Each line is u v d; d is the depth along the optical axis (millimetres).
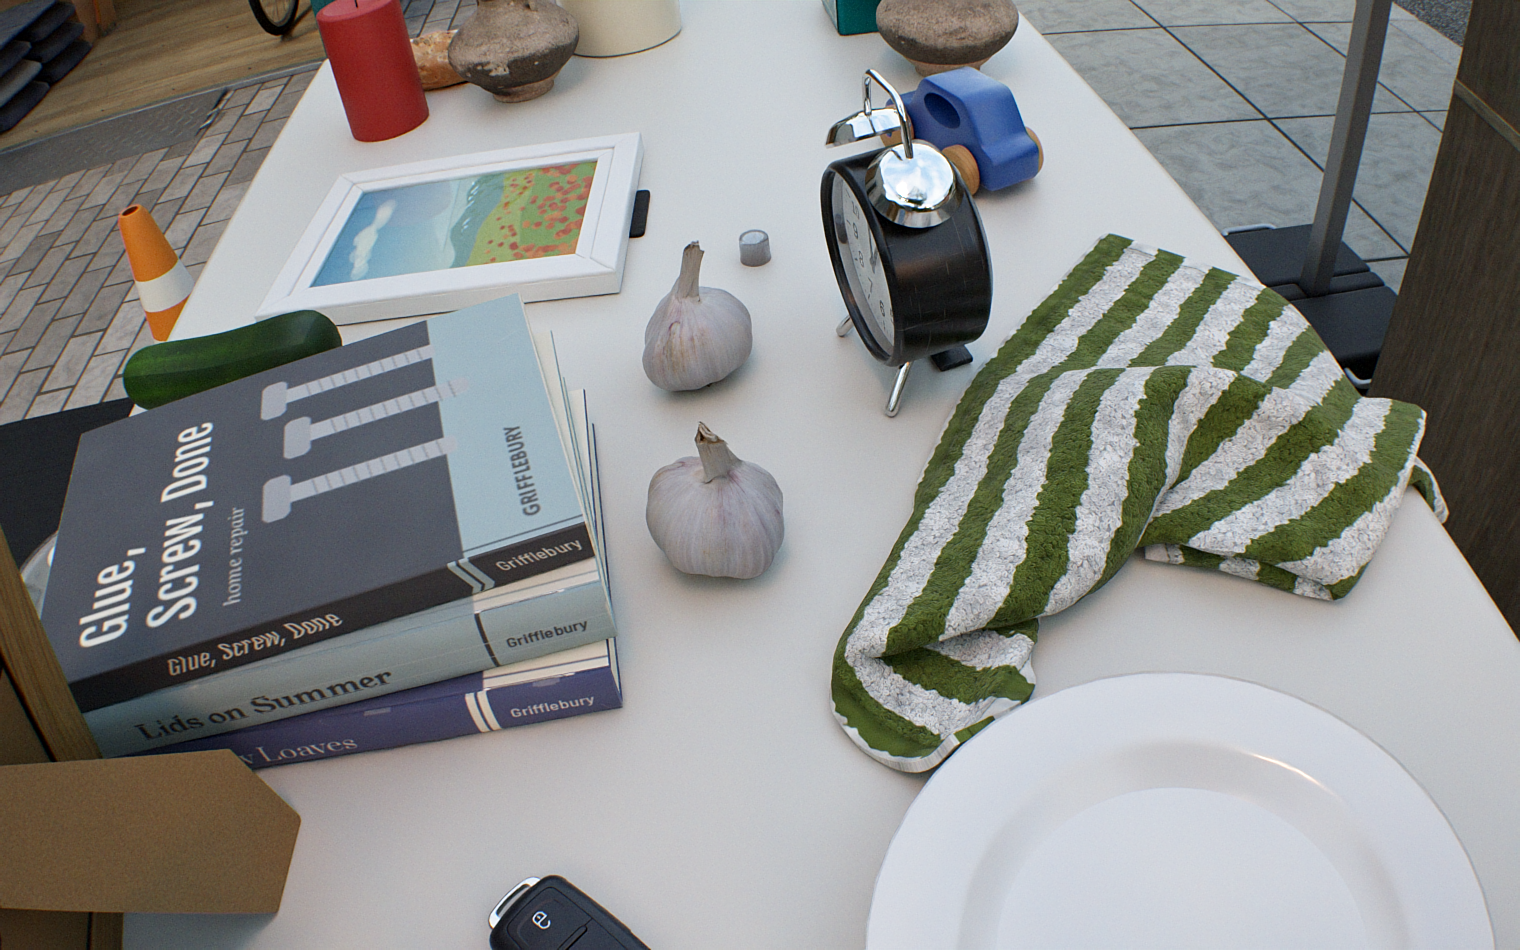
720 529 409
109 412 1846
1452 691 356
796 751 376
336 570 362
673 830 356
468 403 424
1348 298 1609
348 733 375
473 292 596
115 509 398
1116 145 685
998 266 587
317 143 823
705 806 362
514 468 392
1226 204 2004
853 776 366
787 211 651
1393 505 397
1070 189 645
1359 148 1444
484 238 644
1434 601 388
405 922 335
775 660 406
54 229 2539
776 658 407
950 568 398
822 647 409
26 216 2649
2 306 2256
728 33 893
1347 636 383
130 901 271
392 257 641
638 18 858
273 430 425
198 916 337
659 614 428
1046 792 329
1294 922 289
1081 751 335
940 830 319
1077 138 696
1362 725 353
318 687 362
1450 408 1141
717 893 337
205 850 311
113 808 276
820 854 345
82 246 2426
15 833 236
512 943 312
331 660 358
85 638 346
